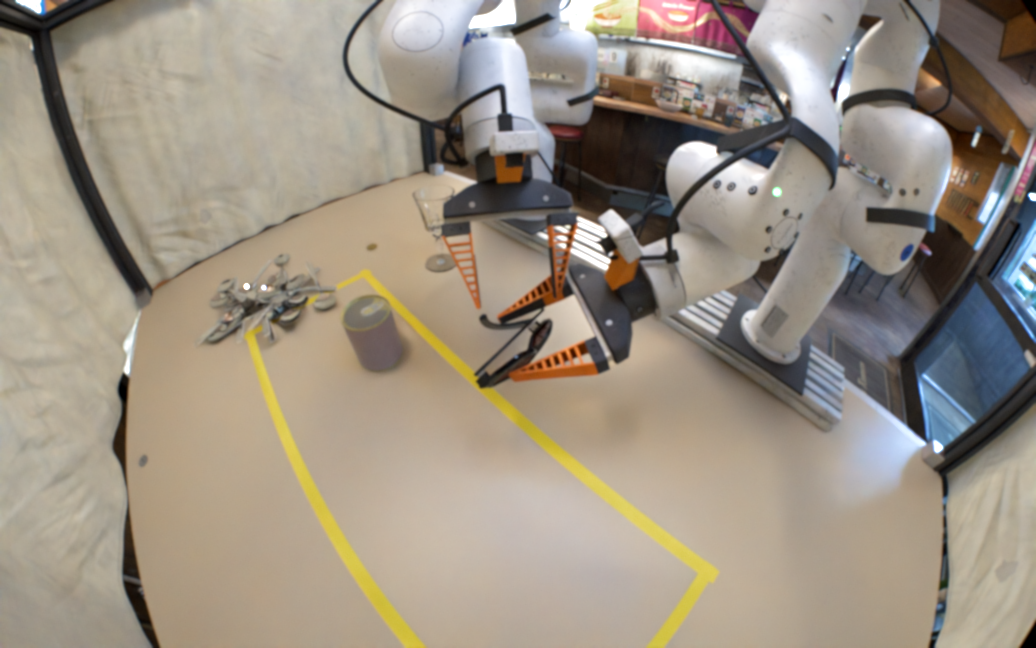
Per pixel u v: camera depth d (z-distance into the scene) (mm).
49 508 110
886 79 149
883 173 202
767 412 416
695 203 246
